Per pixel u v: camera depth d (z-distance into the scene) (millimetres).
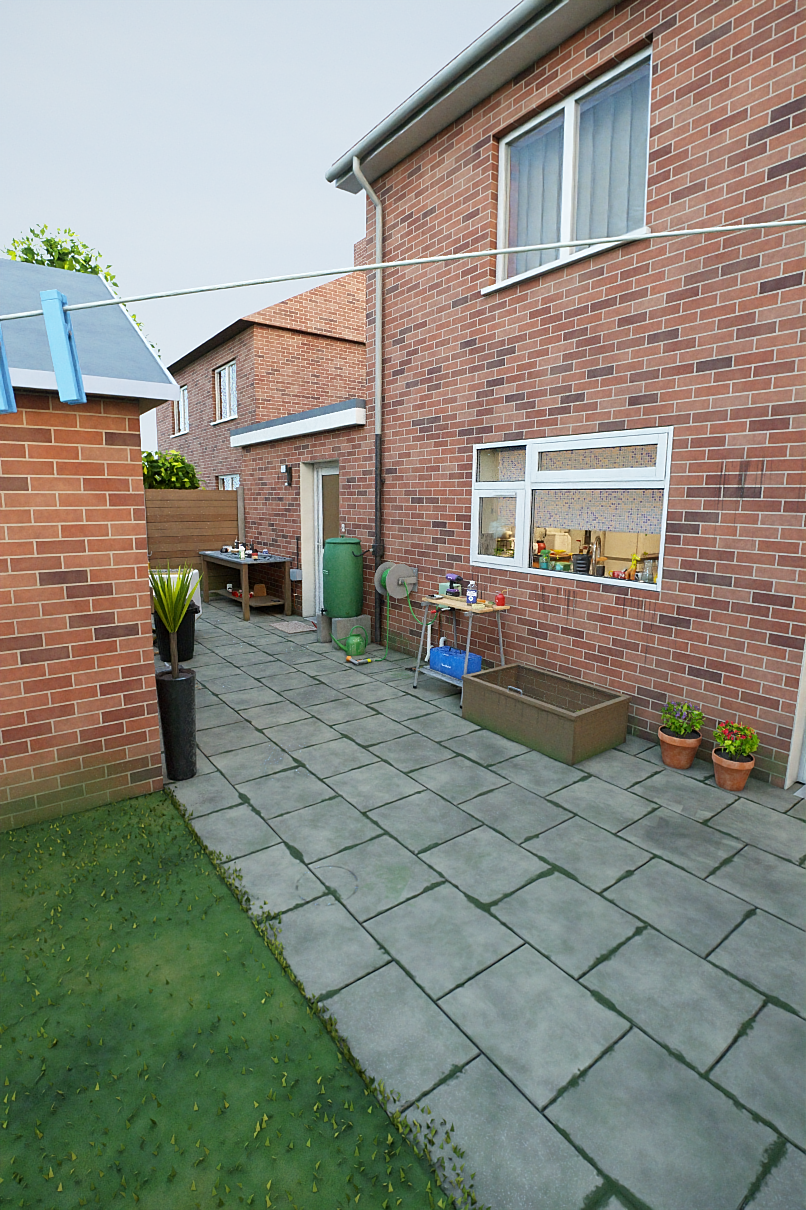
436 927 2192
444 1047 1689
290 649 6287
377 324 5839
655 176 3493
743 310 3180
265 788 3257
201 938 2120
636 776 3423
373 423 6201
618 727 3827
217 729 4084
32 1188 1283
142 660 3062
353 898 2353
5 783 2749
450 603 4740
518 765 3569
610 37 3612
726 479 3354
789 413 3051
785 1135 1412
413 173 5301
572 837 2795
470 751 3767
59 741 2871
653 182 3508
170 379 2876
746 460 3254
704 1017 1779
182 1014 1791
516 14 3741
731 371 3269
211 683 5102
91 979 1914
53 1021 1744
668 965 1995
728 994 1864
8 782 2757
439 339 5239
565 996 1872
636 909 2285
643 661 3903
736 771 3188
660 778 3396
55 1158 1353
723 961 2006
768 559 3211
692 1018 1776
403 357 5683
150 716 3127
